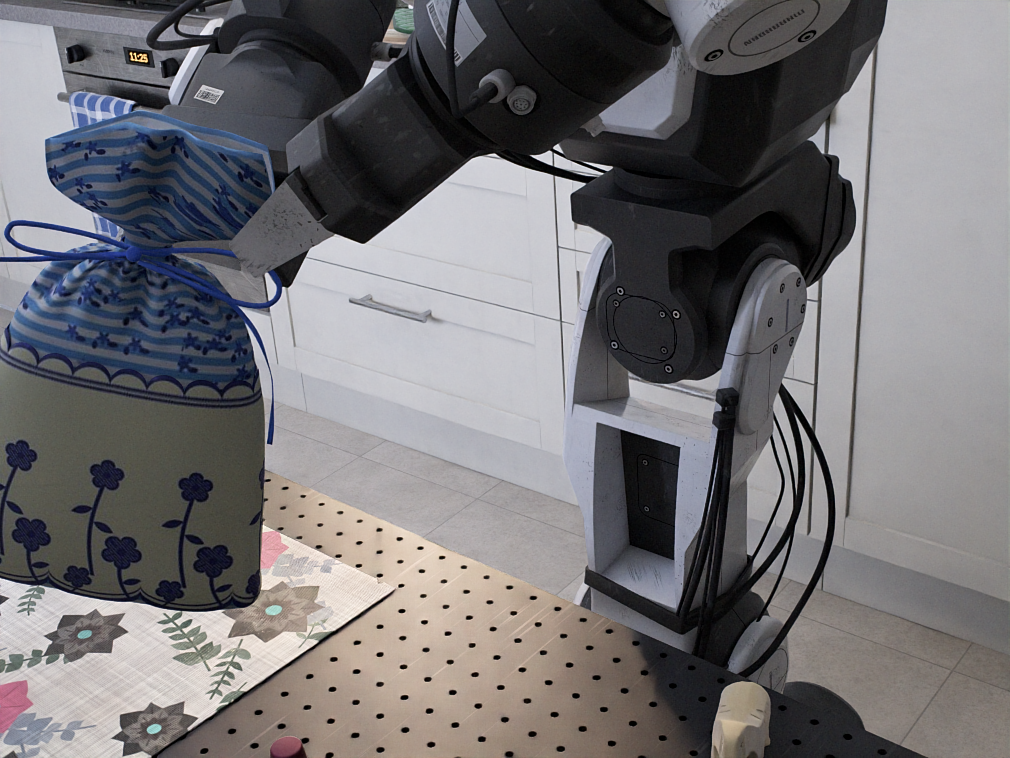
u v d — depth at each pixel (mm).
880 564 2271
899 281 1981
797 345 2126
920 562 2141
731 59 504
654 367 1097
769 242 1090
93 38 2960
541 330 2461
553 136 558
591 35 509
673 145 966
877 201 1953
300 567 1142
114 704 994
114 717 981
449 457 2864
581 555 2523
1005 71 1766
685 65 923
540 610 1068
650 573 1200
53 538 747
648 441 1160
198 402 723
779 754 905
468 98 538
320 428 3048
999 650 2190
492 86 517
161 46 931
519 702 970
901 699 2107
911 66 1843
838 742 912
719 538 1083
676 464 1152
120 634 1072
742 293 1061
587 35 509
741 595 1168
